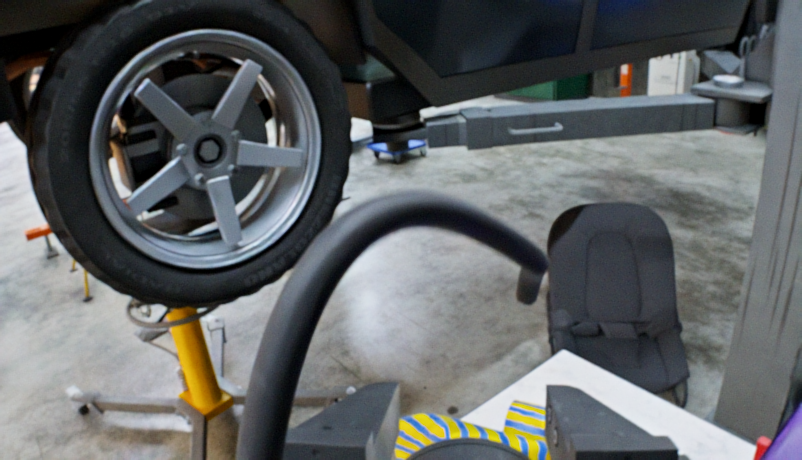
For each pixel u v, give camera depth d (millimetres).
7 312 2819
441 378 2131
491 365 2178
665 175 3929
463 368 2175
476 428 513
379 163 4655
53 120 833
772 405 1573
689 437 591
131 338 2525
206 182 1038
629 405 649
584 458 178
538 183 3956
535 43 1484
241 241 1131
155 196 985
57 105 831
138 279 983
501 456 160
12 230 3969
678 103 1381
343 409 236
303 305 63
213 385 1918
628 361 1843
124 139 1002
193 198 1094
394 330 2450
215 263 1090
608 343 1928
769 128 1361
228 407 1968
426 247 3167
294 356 62
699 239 2988
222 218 1078
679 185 3735
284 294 64
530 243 103
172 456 1835
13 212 4357
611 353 1881
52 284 3090
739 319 1589
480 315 2504
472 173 4252
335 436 194
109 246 939
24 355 2436
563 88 6041
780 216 1407
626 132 1401
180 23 921
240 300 2782
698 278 2621
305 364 2272
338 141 1172
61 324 2674
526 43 1461
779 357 1517
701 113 1395
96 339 2532
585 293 2018
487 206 3641
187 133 1009
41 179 860
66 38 870
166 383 2206
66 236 903
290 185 1177
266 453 62
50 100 832
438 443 170
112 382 2227
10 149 6700
